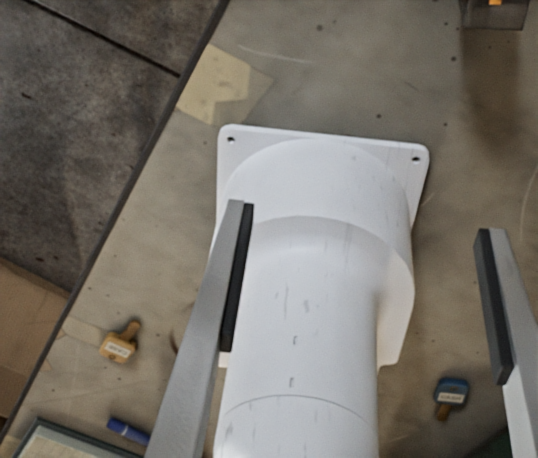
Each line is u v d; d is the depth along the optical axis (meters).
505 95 0.419
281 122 0.446
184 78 0.432
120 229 0.519
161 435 0.100
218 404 0.650
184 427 0.101
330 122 0.443
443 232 0.492
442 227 0.489
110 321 0.588
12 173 1.479
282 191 0.412
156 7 1.209
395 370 0.594
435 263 0.511
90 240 1.584
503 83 0.414
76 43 1.268
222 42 0.414
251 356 0.363
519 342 0.117
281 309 0.376
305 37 0.407
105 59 1.283
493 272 0.129
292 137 0.446
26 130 1.404
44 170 1.466
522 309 0.122
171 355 0.610
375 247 0.404
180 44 1.249
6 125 1.400
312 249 0.403
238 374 0.362
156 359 0.616
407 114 0.434
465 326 0.551
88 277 0.556
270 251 0.409
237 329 0.393
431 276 0.520
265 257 0.410
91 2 1.214
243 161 0.462
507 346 0.117
